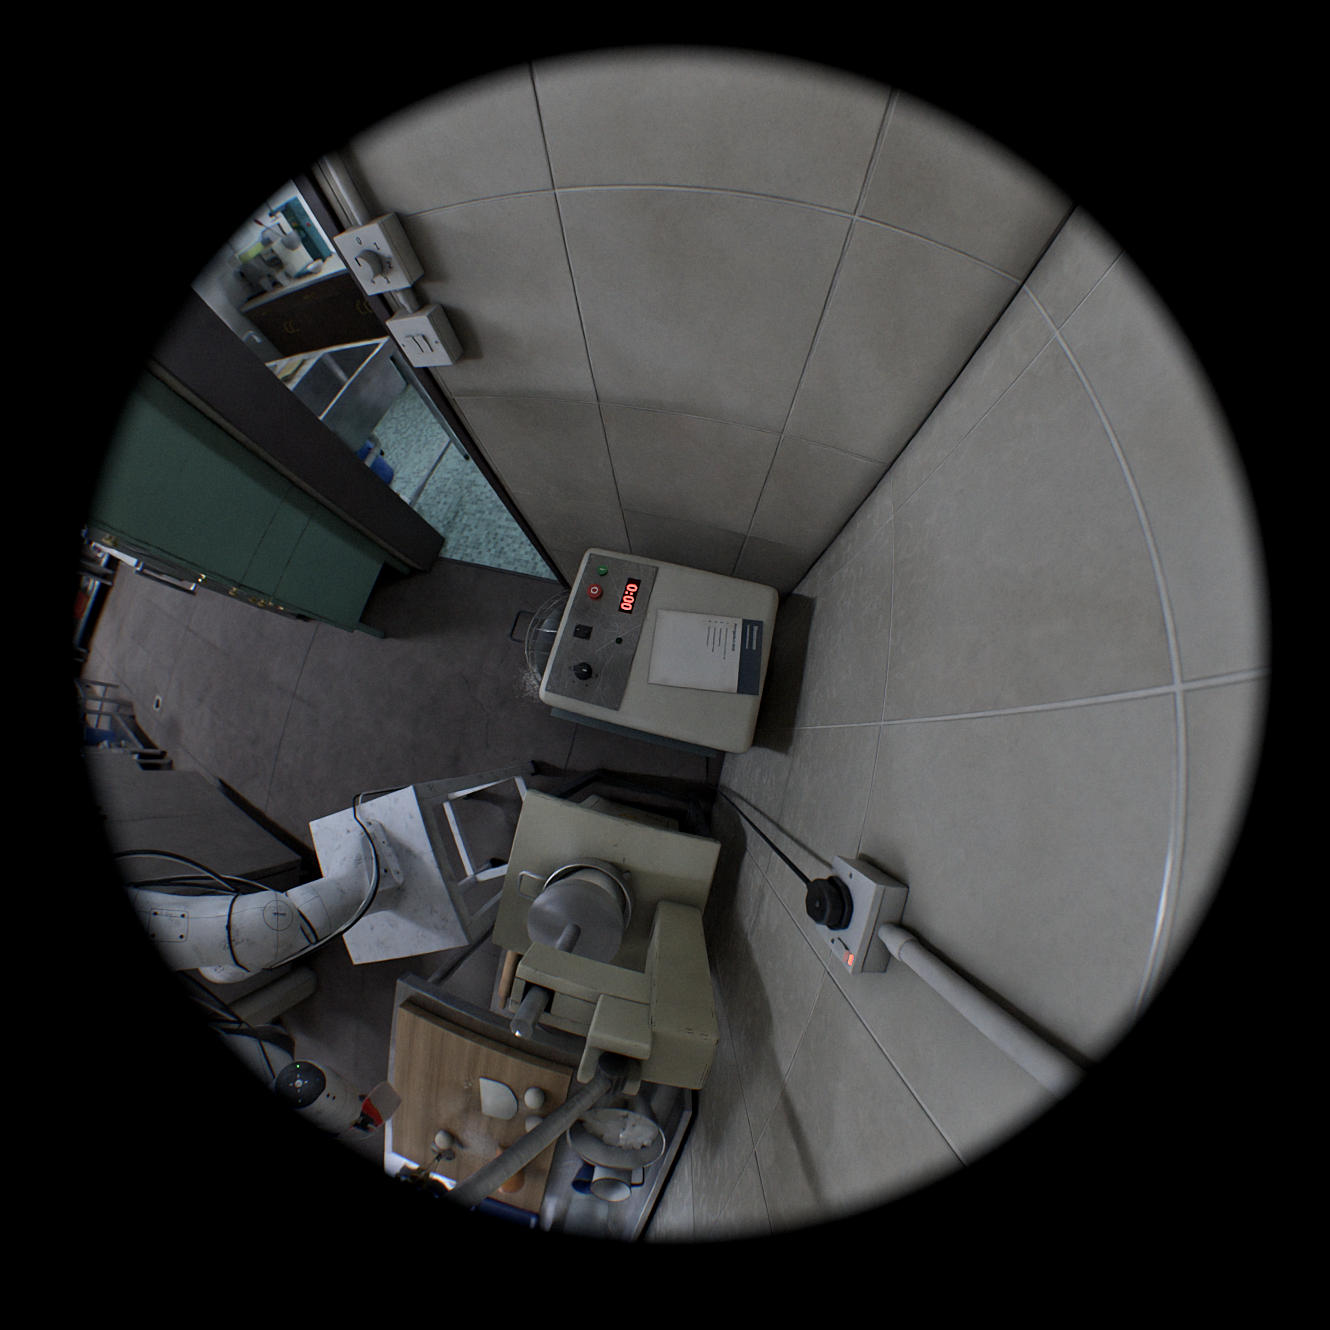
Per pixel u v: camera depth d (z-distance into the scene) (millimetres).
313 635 1626
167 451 495
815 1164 160
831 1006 271
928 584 343
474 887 1325
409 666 1581
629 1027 323
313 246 1337
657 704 648
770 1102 270
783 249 246
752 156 172
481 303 349
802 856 481
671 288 313
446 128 148
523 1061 478
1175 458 93
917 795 282
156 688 1527
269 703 1521
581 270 303
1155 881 78
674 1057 314
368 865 571
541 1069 473
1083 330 138
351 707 1525
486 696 1546
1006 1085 90
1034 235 146
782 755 724
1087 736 139
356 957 564
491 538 1754
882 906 244
